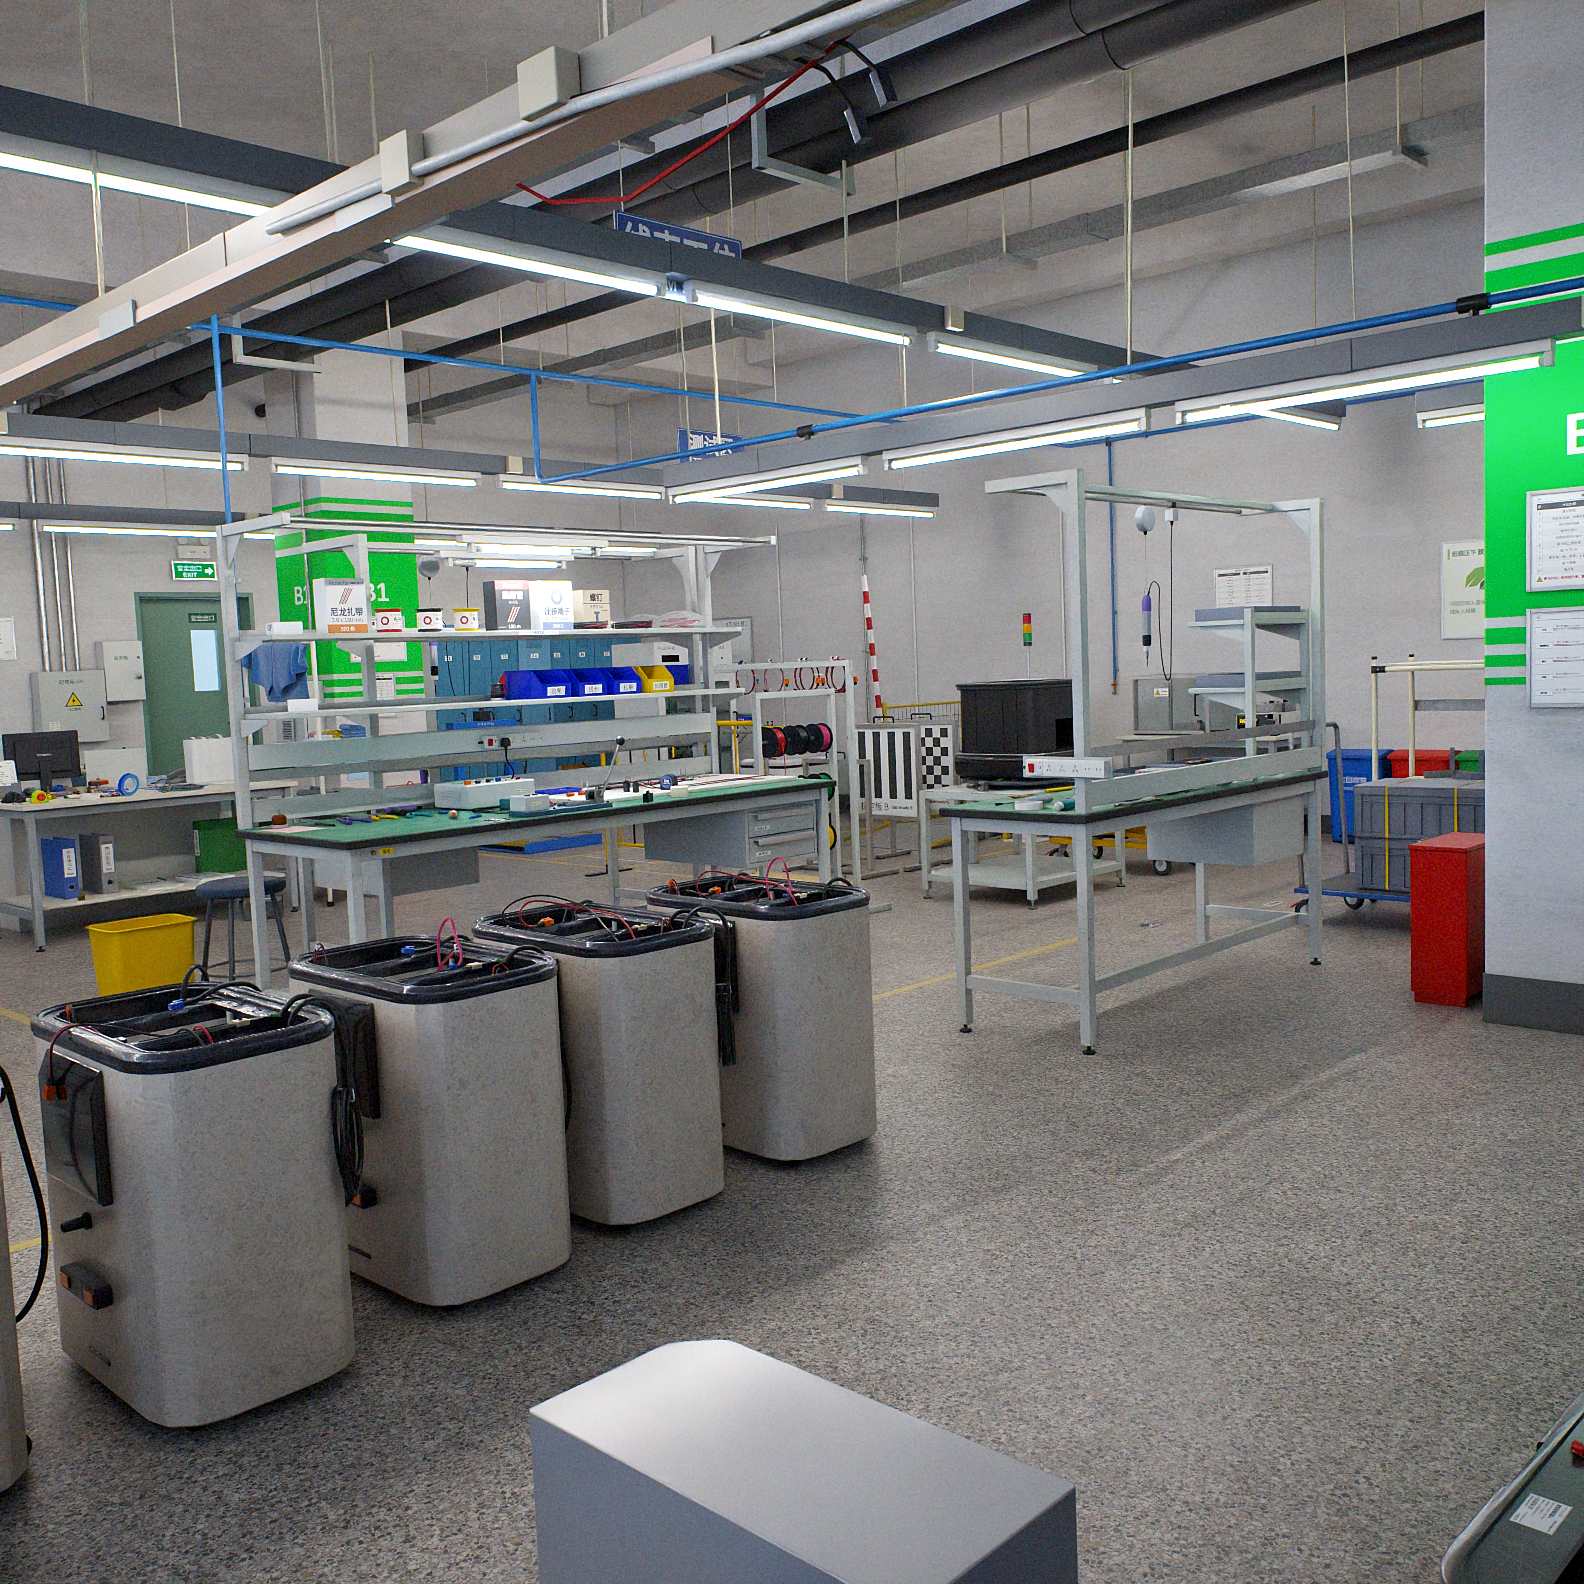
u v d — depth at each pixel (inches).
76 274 358.12
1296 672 233.51
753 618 548.30
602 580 590.10
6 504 371.07
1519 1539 50.96
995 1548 40.60
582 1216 137.82
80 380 444.69
